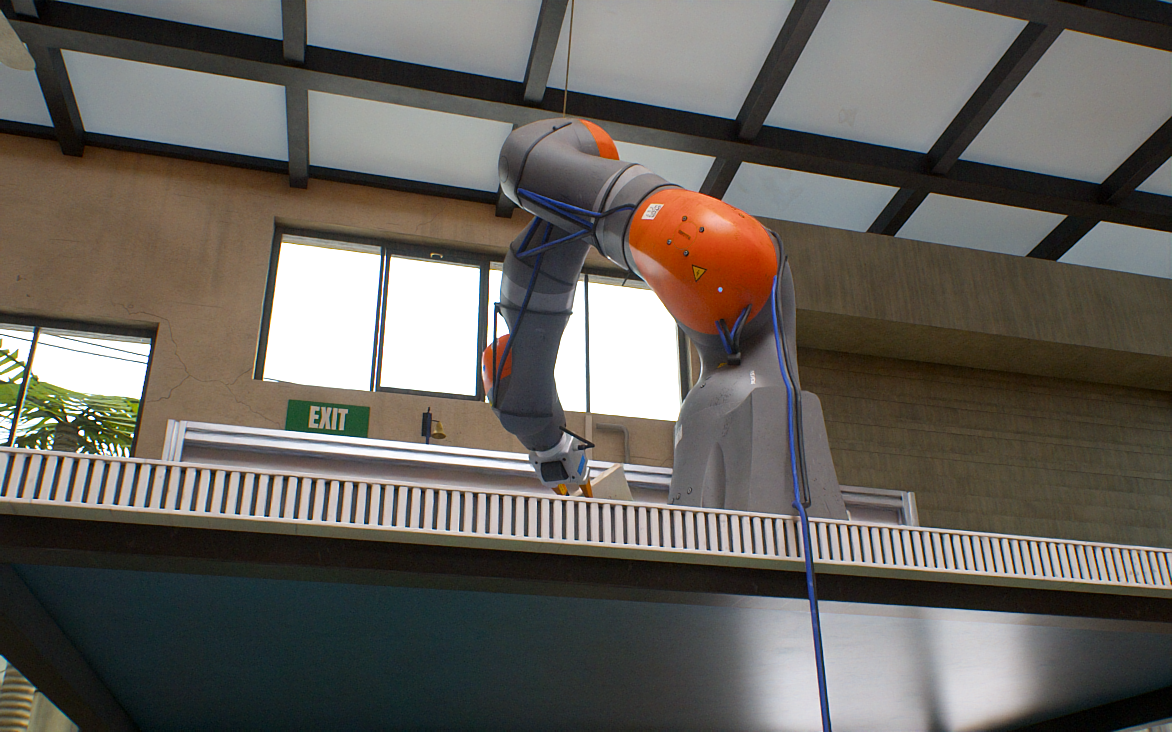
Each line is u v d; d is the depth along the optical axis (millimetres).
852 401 4806
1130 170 4639
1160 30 3826
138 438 3925
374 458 2281
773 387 1151
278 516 875
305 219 4508
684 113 4318
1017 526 4735
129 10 3793
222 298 4252
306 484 892
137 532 874
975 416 4960
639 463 4442
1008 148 4594
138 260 4224
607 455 4418
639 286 5041
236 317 4234
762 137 4378
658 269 1299
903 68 4144
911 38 4003
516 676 1548
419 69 4045
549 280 1670
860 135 4494
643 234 1340
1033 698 1805
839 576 1052
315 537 915
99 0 3749
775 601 1036
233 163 4498
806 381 4803
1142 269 5486
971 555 1062
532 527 936
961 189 4641
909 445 4783
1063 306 4939
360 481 906
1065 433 5068
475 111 4125
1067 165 4709
